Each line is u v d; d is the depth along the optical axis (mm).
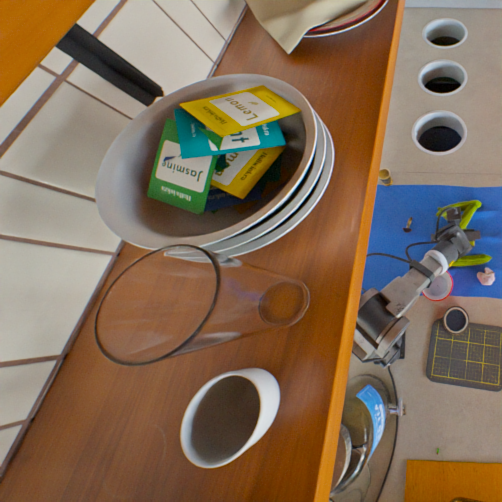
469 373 728
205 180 218
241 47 438
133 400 249
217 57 425
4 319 228
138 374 257
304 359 262
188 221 245
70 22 76
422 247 868
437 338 762
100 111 286
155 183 226
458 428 683
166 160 220
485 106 1100
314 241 308
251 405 241
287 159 286
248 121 230
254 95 254
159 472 229
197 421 213
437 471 648
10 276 230
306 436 238
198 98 272
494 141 1032
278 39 414
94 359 263
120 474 229
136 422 243
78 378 256
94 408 247
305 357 262
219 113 227
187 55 376
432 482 640
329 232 313
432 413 696
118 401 249
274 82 271
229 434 224
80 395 251
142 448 235
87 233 278
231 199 242
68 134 263
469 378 723
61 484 226
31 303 242
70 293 267
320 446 235
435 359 742
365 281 827
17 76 67
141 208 232
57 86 256
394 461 658
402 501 629
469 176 972
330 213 322
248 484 226
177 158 221
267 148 242
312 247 306
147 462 232
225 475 228
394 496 633
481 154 1009
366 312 405
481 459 659
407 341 762
